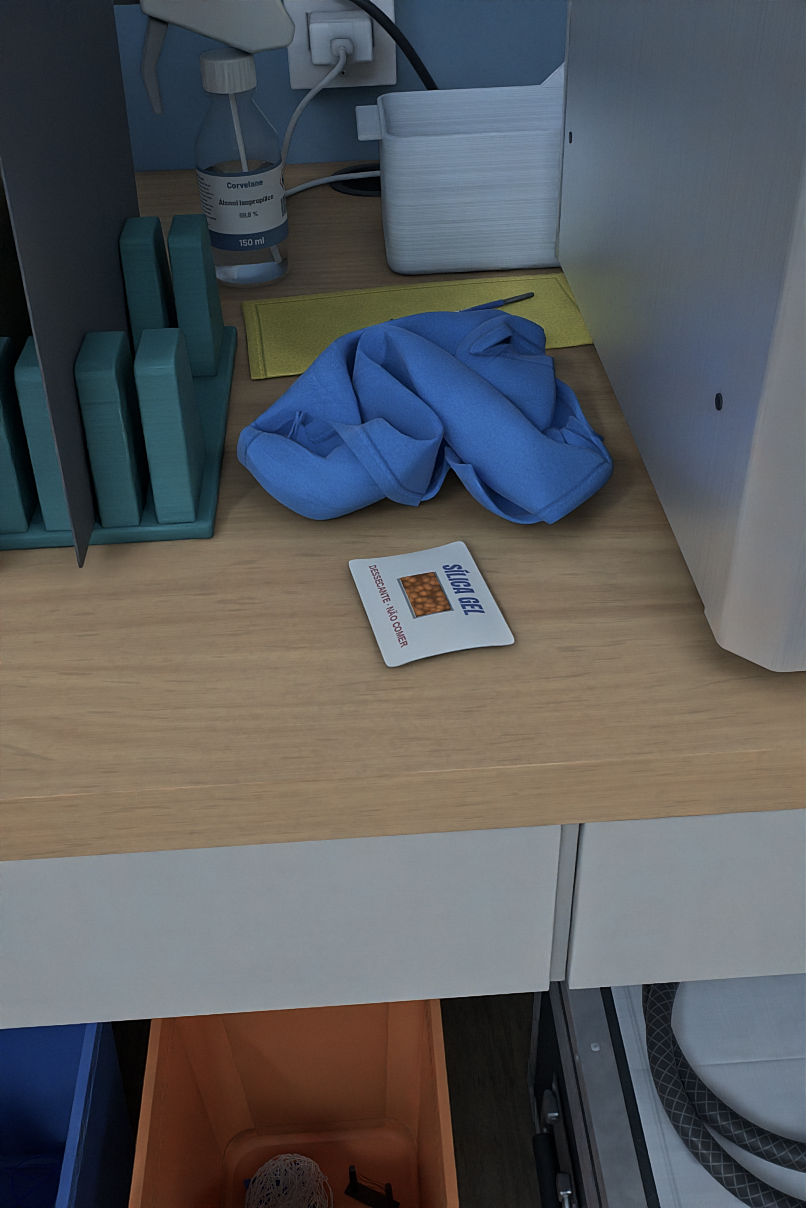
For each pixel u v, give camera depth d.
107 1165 0.924
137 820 0.401
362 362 0.512
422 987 0.484
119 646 0.451
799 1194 0.721
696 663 0.432
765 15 0.338
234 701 0.424
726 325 0.391
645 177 0.484
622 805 0.410
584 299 0.628
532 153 0.676
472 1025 1.184
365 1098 1.066
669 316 0.460
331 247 0.763
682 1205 0.719
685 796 0.409
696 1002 0.828
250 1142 1.090
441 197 0.689
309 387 0.511
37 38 0.424
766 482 0.371
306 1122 1.082
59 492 0.492
